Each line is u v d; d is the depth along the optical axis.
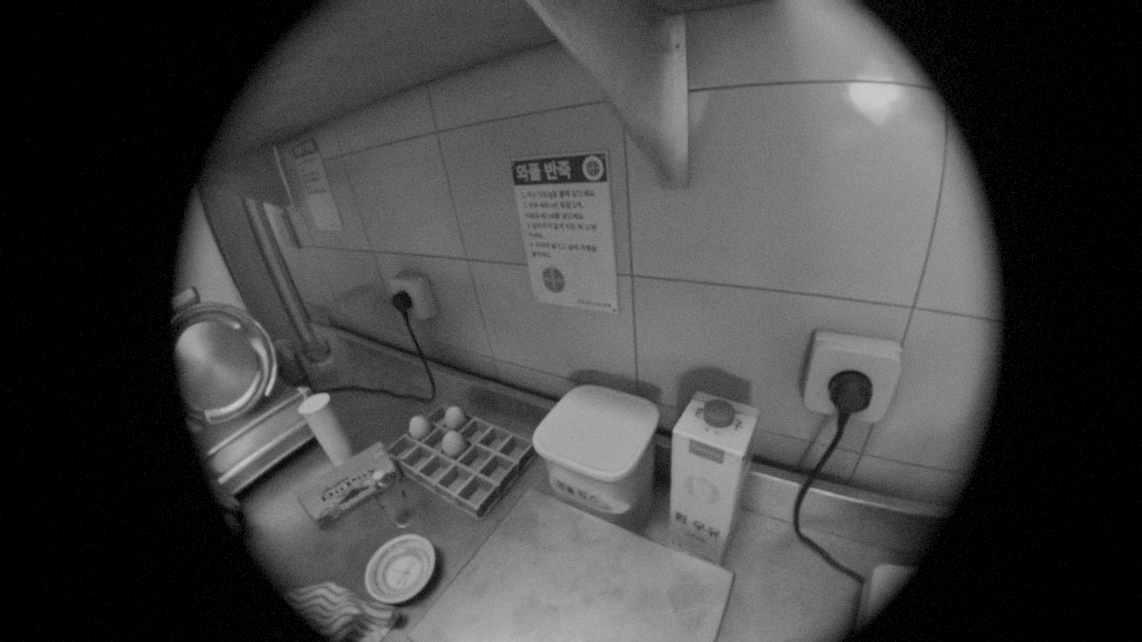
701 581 0.327
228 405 0.642
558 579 0.345
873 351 0.324
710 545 0.401
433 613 0.318
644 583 0.333
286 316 1.799
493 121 0.456
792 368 0.406
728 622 0.363
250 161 0.743
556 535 0.389
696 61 0.318
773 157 0.324
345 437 0.625
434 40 0.299
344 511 0.534
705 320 0.435
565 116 0.406
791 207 0.335
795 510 0.427
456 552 0.472
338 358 0.997
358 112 0.578
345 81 0.374
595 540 0.379
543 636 0.297
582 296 0.511
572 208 0.455
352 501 0.541
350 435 0.703
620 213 0.428
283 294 1.844
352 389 0.851
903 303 0.318
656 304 0.459
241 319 0.699
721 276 0.401
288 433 0.633
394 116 0.539
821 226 0.329
